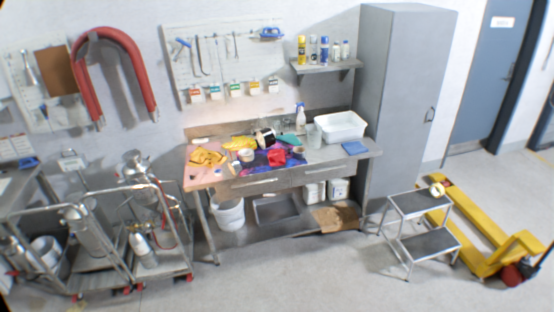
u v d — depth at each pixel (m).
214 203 2.290
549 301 1.805
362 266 2.207
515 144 3.424
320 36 2.021
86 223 1.554
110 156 2.075
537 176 3.038
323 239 2.439
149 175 1.861
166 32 1.709
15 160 1.838
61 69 1.595
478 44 2.415
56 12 1.475
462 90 2.668
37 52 1.498
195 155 1.921
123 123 1.970
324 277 2.137
